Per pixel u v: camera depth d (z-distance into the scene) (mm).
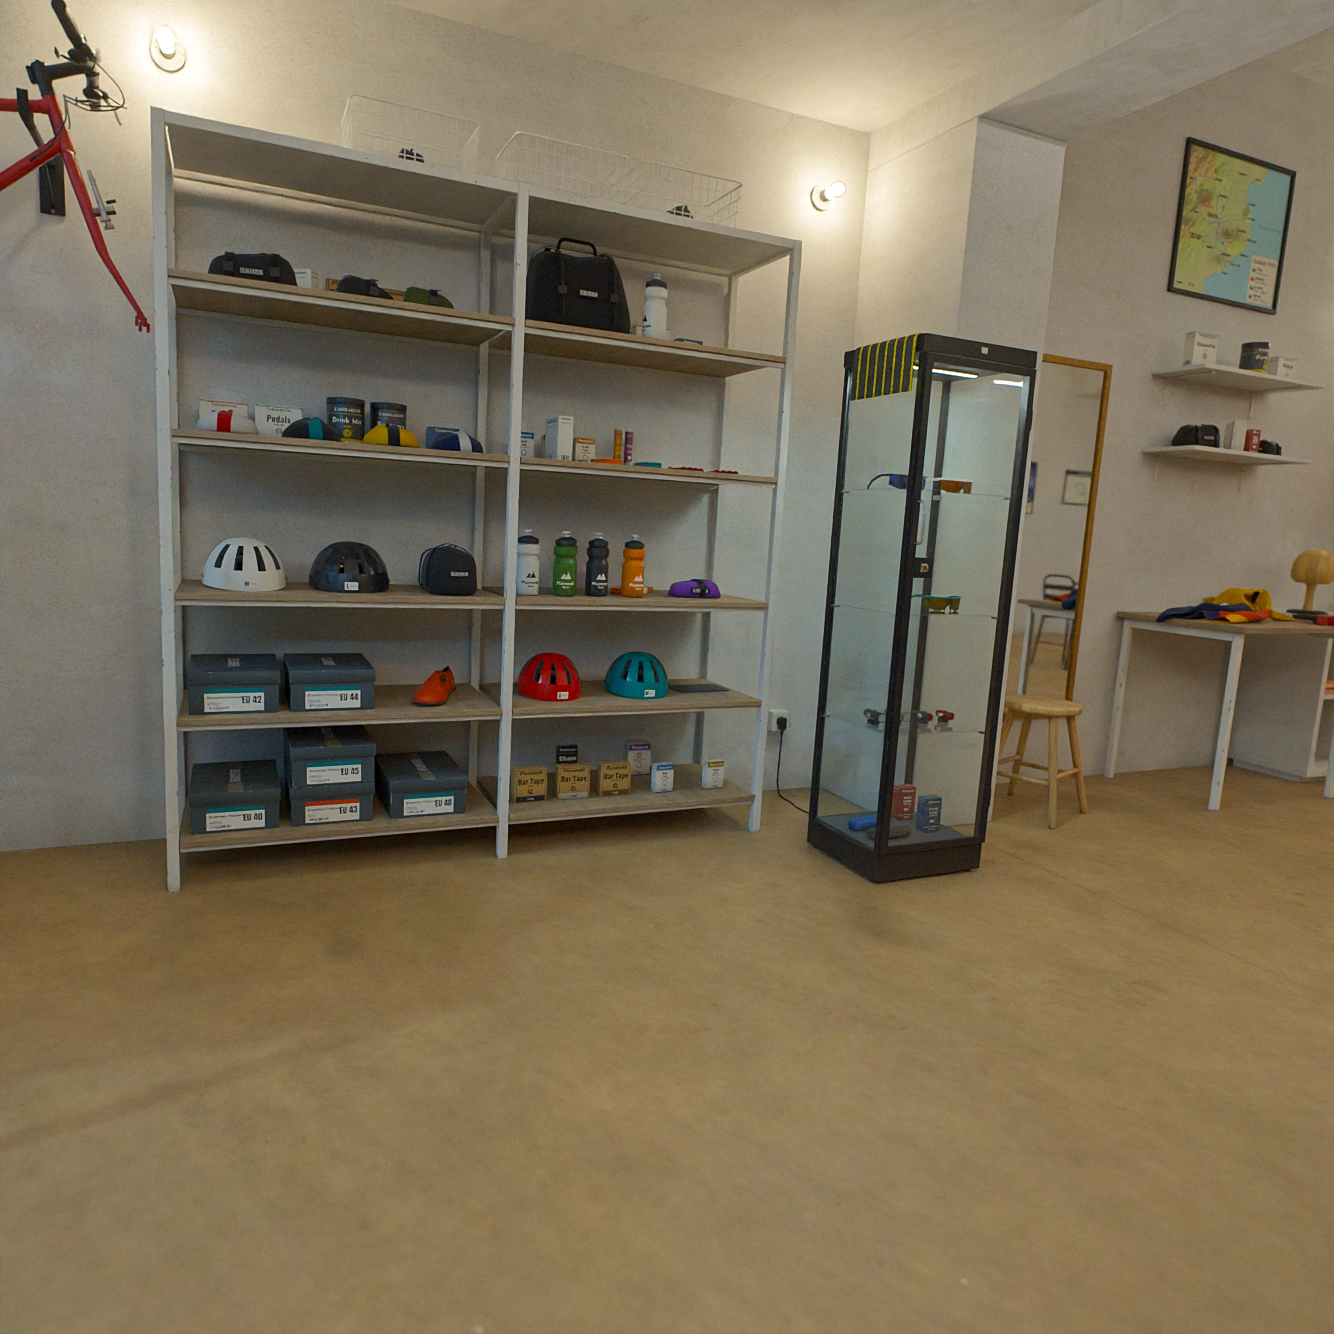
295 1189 1469
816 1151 1626
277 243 2817
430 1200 1461
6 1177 1460
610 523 3394
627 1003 2090
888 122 3476
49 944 2216
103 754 2837
